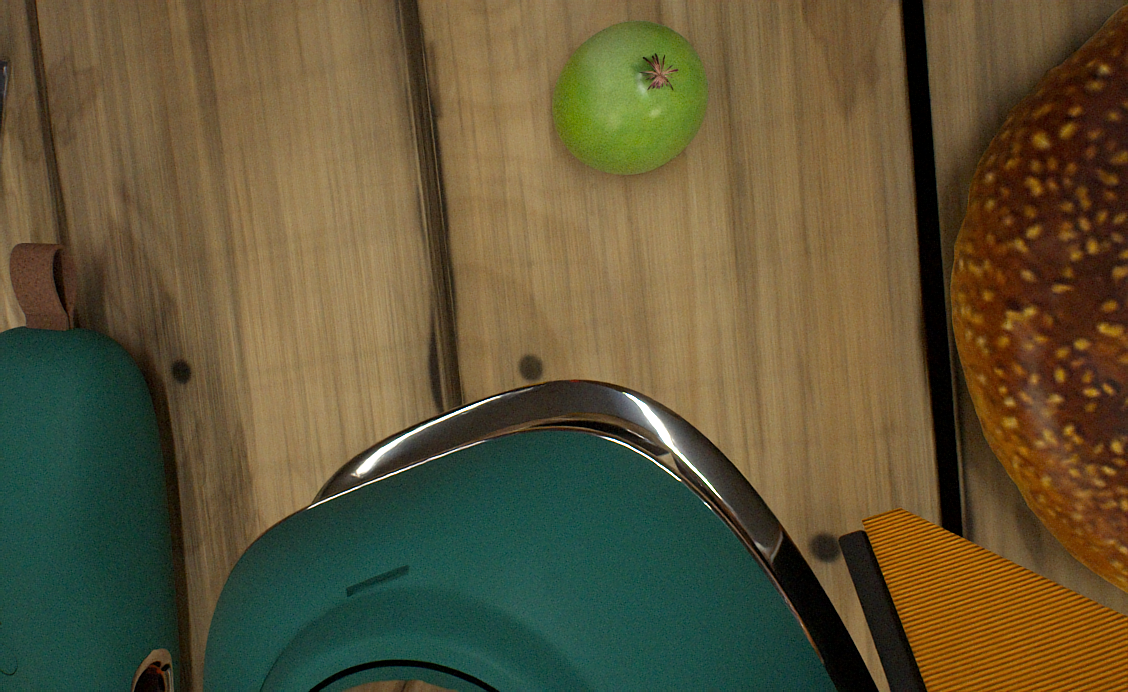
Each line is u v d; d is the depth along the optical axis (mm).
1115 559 159
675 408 203
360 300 227
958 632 61
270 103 229
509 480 62
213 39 233
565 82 179
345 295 228
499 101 210
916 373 186
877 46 183
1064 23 172
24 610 218
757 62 190
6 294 264
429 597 58
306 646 59
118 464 223
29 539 216
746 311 196
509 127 209
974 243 162
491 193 213
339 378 231
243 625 64
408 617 57
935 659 60
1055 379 155
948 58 179
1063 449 157
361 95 221
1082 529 160
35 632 218
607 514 61
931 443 187
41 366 221
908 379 187
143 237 246
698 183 197
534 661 56
